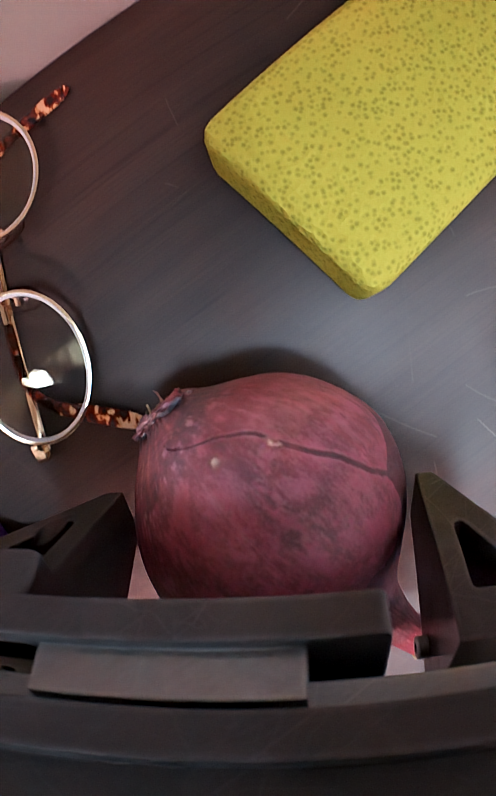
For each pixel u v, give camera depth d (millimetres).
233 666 66
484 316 167
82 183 168
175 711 59
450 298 167
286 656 66
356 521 107
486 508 171
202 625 69
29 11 152
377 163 132
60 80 166
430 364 169
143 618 71
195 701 62
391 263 134
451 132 130
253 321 170
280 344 170
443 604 98
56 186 169
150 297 170
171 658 68
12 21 152
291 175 133
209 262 169
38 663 68
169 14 163
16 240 171
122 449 175
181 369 172
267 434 110
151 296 170
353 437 115
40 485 177
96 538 108
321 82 130
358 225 133
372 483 111
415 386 169
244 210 167
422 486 118
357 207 133
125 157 167
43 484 177
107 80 165
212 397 125
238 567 102
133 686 64
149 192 168
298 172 133
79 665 67
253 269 169
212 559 103
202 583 105
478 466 170
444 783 51
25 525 178
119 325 172
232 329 170
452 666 92
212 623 69
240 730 56
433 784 51
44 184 169
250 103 132
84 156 168
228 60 163
